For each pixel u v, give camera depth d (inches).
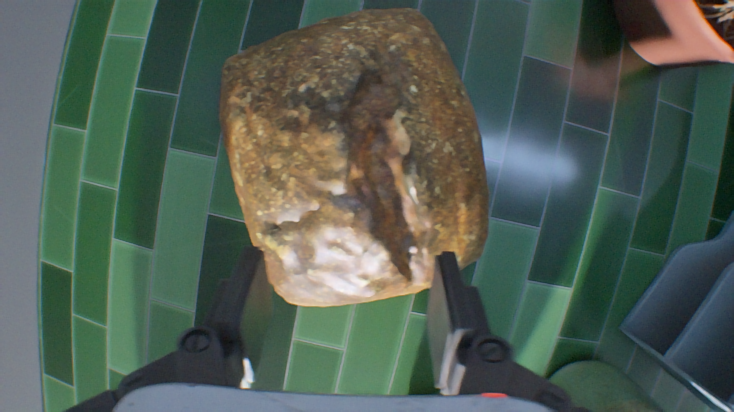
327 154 7.74
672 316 11.22
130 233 11.67
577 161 11.13
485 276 11.50
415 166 7.76
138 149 11.43
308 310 11.73
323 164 7.82
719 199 11.08
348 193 7.95
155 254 11.71
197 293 11.78
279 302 11.73
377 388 11.91
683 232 11.22
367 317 11.70
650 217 11.21
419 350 11.76
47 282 11.95
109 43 11.14
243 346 4.88
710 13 7.09
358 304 11.67
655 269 11.35
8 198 10.13
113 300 11.90
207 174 11.44
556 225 11.31
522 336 11.64
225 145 9.88
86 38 11.14
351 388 11.93
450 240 8.69
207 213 11.54
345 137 7.64
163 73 11.20
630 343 11.60
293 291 9.48
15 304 10.89
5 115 9.40
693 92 10.79
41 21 9.82
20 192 10.62
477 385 4.05
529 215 11.31
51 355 12.23
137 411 3.01
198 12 11.01
